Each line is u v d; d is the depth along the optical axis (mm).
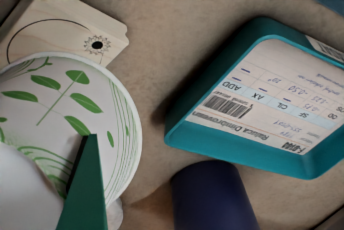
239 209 440
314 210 594
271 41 358
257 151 450
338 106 431
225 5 334
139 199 508
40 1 281
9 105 153
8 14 311
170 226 565
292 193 550
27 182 136
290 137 455
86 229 105
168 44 353
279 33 327
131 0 319
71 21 296
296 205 575
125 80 374
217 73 352
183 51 361
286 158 469
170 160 463
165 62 366
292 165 470
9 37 298
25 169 135
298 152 477
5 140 129
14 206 137
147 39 347
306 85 402
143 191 498
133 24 334
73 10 297
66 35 304
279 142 459
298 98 413
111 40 313
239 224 428
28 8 285
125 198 503
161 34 345
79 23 298
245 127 433
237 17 343
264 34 323
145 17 331
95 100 198
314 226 630
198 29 347
